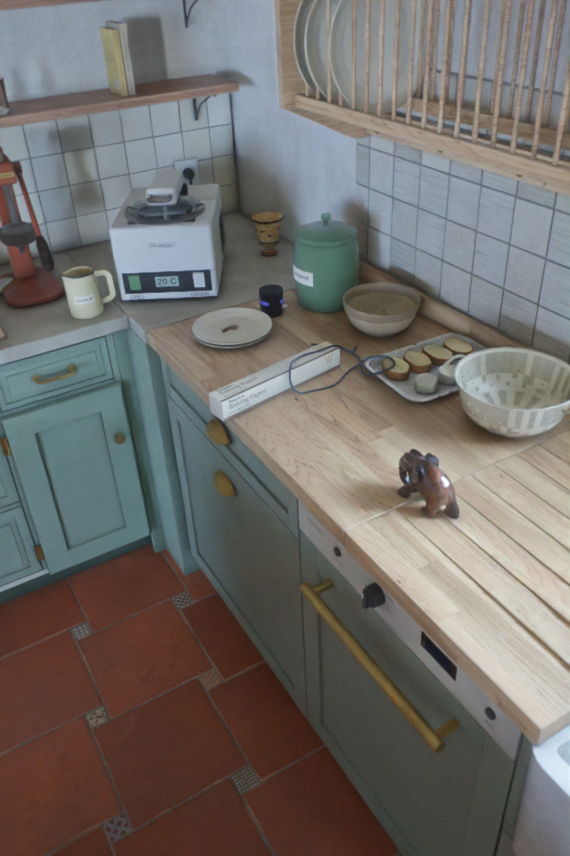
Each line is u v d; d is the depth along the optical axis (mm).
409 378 1642
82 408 2087
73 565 2340
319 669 1664
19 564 2260
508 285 1634
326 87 1626
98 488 2256
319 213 2236
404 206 1858
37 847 1733
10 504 2145
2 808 1814
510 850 1157
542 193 1472
